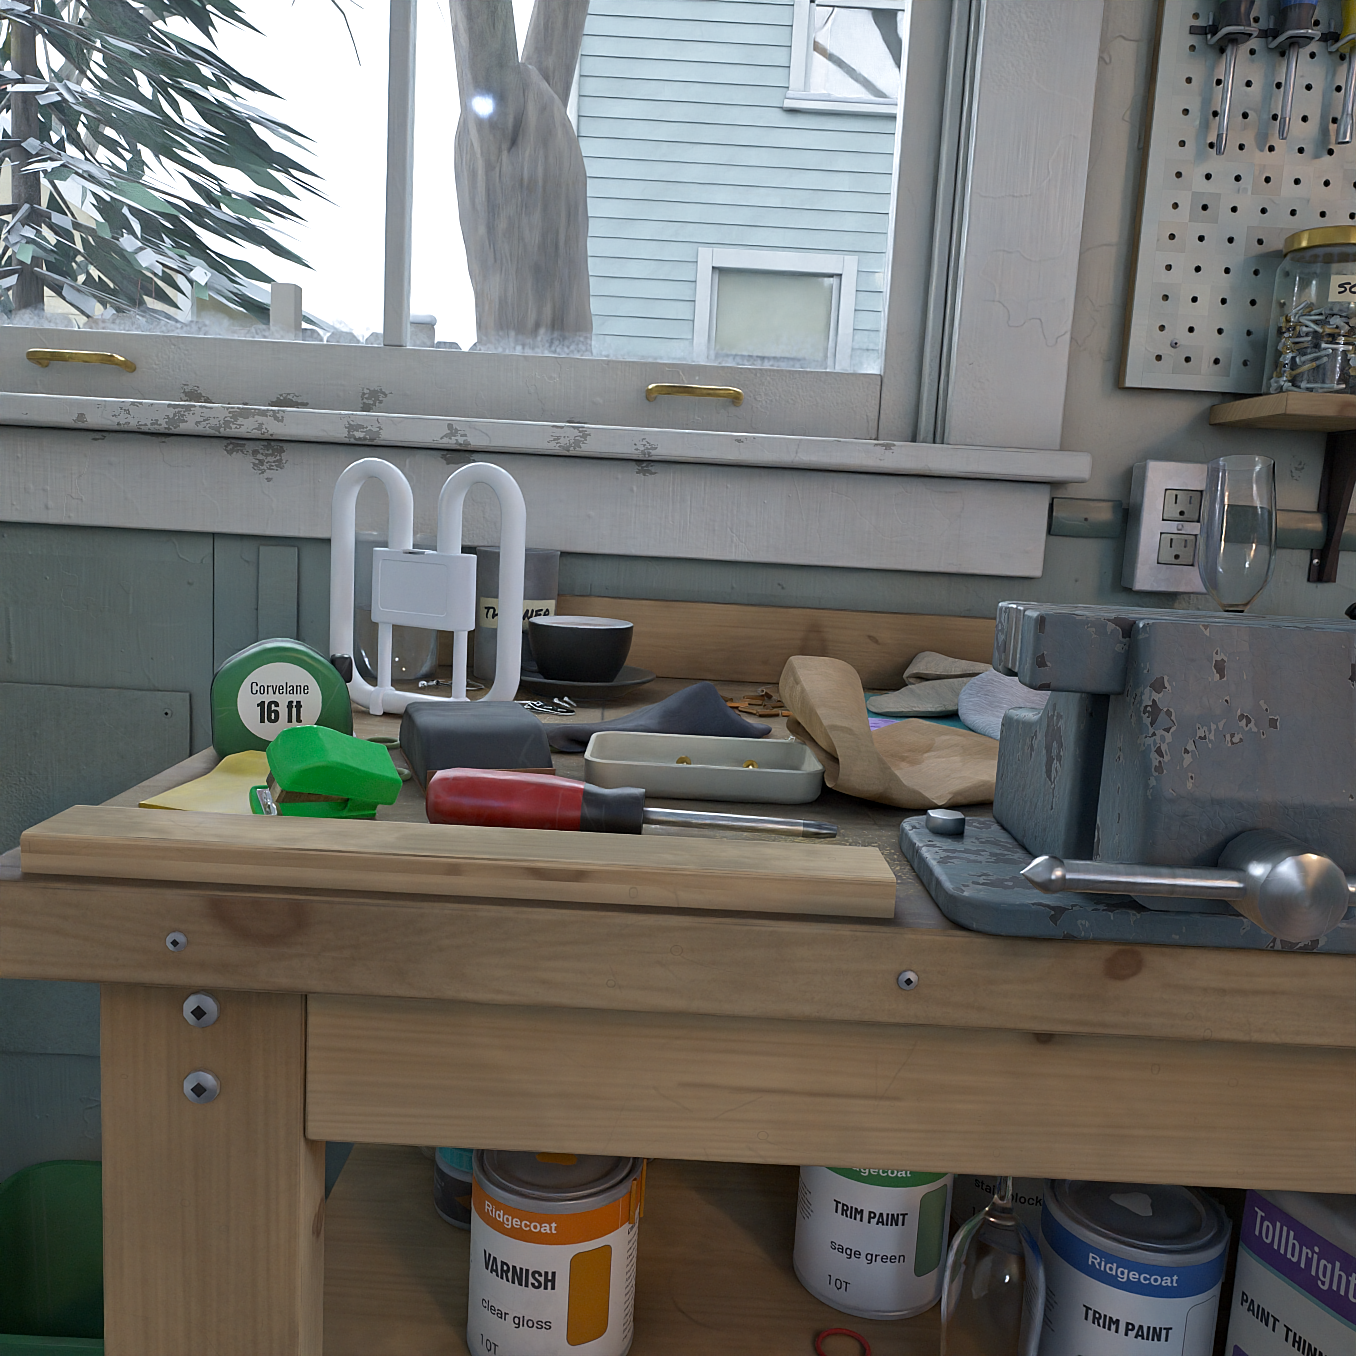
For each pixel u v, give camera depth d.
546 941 0.453
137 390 1.095
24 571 1.083
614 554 1.065
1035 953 0.453
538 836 0.492
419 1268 0.825
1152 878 0.370
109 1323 0.530
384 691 0.820
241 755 0.612
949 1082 0.513
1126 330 1.043
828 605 1.086
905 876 0.517
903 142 1.063
